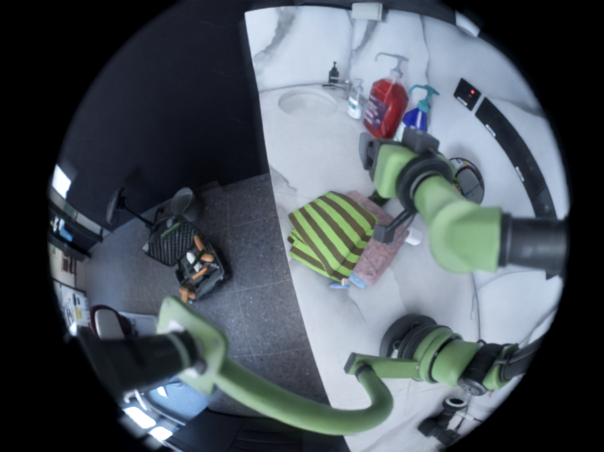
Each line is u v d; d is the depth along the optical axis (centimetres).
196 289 109.4
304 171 51.7
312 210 44.2
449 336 18.0
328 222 38.1
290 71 69.9
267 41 46.3
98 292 96.5
